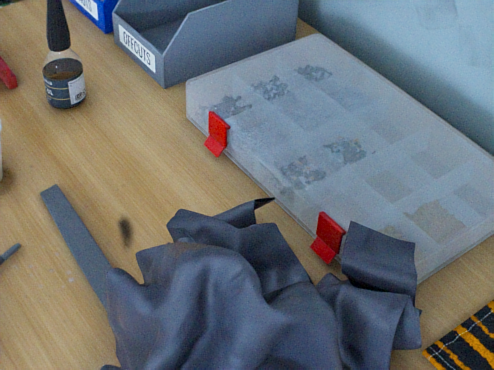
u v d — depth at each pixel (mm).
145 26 783
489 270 558
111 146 648
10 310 512
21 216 581
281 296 429
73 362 483
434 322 520
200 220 517
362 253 497
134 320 431
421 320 521
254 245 516
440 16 676
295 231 581
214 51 724
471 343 501
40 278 535
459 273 555
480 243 579
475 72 668
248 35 740
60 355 486
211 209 596
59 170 623
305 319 400
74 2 827
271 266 527
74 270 542
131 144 651
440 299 535
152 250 467
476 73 667
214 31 708
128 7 754
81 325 506
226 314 417
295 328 405
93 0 777
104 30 783
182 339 410
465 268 559
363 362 460
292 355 425
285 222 588
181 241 493
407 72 746
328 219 536
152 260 464
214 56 728
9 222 575
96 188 608
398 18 725
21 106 687
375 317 453
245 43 744
